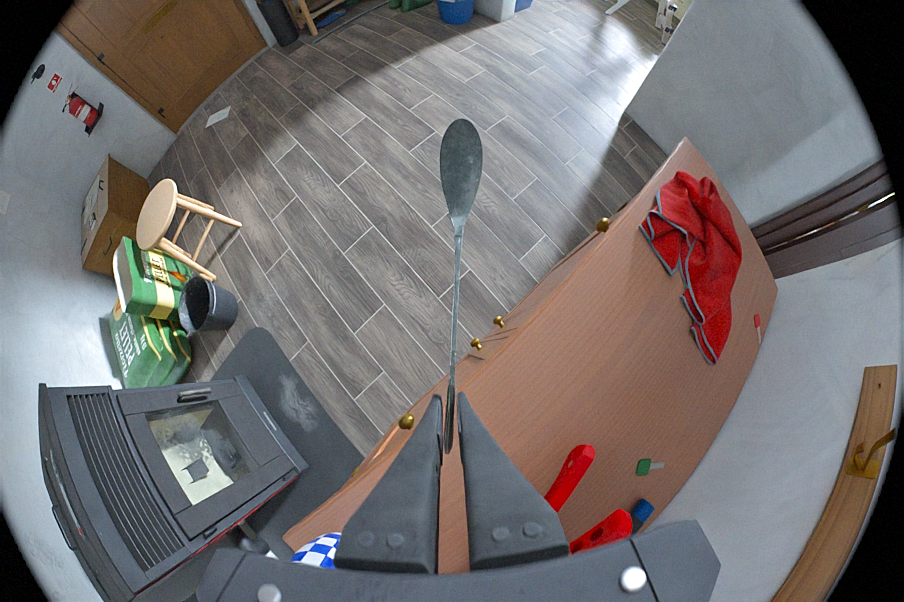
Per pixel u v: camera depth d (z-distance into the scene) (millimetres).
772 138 503
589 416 305
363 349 1180
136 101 879
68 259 712
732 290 306
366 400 1160
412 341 1174
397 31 1360
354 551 59
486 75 1287
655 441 295
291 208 1257
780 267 785
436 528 83
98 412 365
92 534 158
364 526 68
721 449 269
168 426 711
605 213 1187
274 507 1127
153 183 1369
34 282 393
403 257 1207
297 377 1180
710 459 278
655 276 315
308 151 1285
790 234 646
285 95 1345
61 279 630
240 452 916
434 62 1312
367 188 1245
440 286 1189
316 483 1133
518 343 316
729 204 318
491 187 1219
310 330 1197
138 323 908
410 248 1209
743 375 292
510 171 1223
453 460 308
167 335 1042
